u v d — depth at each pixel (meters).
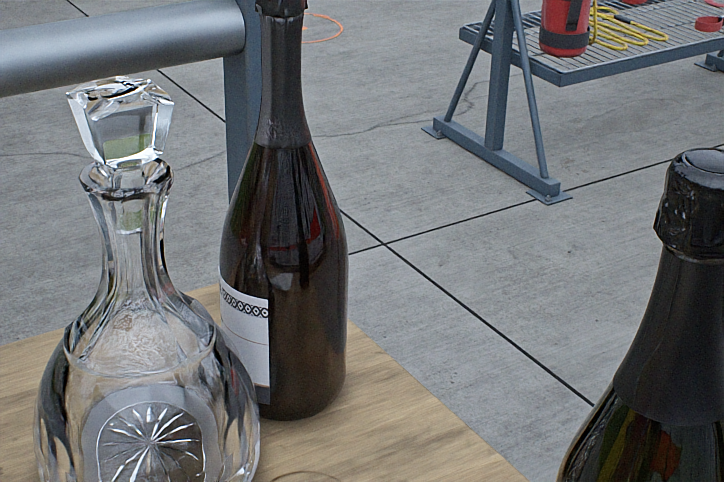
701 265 0.437
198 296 0.919
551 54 2.981
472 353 2.357
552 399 2.223
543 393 2.240
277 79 0.679
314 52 3.987
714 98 3.685
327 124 3.416
